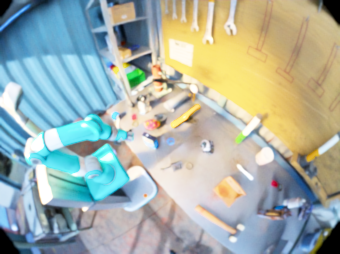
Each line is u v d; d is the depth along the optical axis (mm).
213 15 412
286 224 281
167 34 745
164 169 645
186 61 796
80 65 1280
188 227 1018
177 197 546
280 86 370
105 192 548
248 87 536
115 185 577
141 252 806
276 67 340
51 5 371
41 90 993
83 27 942
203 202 517
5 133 521
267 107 493
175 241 911
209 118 844
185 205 516
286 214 217
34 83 840
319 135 234
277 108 439
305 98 270
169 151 711
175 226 1038
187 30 600
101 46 1352
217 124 809
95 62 1428
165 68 1188
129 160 1582
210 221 447
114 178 595
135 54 956
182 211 1151
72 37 937
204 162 654
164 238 942
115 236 922
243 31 364
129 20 646
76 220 964
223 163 638
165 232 993
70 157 362
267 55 346
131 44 1208
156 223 1069
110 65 1370
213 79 711
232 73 571
